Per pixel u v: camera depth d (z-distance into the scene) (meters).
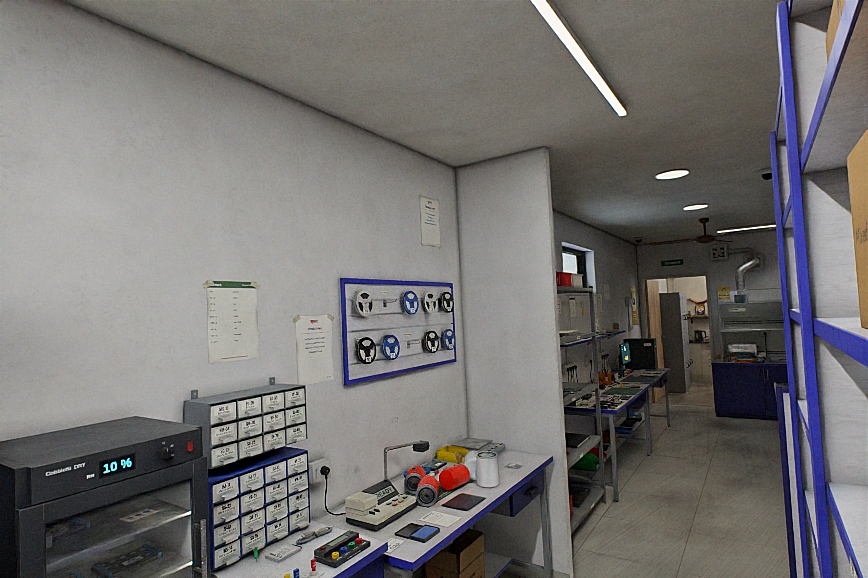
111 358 1.487
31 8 1.375
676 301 8.807
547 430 2.917
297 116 2.165
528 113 2.435
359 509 1.993
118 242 1.524
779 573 2.907
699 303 10.187
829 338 0.561
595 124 2.626
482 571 2.651
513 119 2.503
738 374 6.696
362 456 2.373
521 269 3.018
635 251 8.042
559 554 2.869
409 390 2.718
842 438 0.712
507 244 3.072
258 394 1.731
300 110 2.182
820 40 0.730
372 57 1.838
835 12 0.570
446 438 2.998
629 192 4.267
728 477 4.512
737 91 2.292
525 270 3.004
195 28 1.606
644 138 2.886
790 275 1.323
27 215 1.337
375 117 2.396
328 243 2.273
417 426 2.759
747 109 2.516
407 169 2.835
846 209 0.712
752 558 3.088
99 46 1.514
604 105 2.381
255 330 1.915
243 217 1.903
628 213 5.256
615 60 1.947
